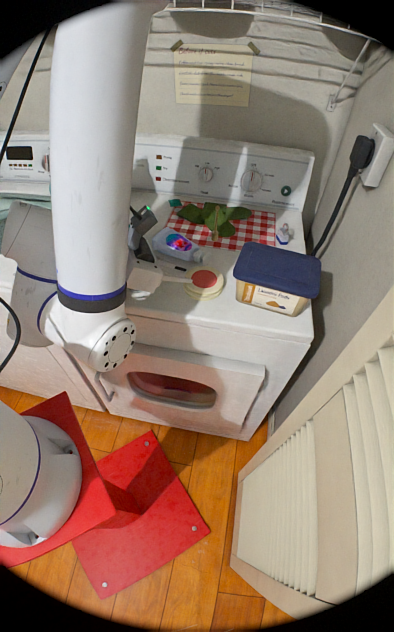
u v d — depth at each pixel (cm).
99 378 85.7
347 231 79.8
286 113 91.1
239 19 71.6
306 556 38.6
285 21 69.6
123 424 136.0
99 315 40.1
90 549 100.5
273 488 64.1
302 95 85.7
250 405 88.3
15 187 100.9
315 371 88.9
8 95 97.3
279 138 98.0
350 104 84.5
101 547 101.4
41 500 32.5
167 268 74.7
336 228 89.6
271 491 66.1
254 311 66.3
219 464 126.2
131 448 127.8
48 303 45.1
